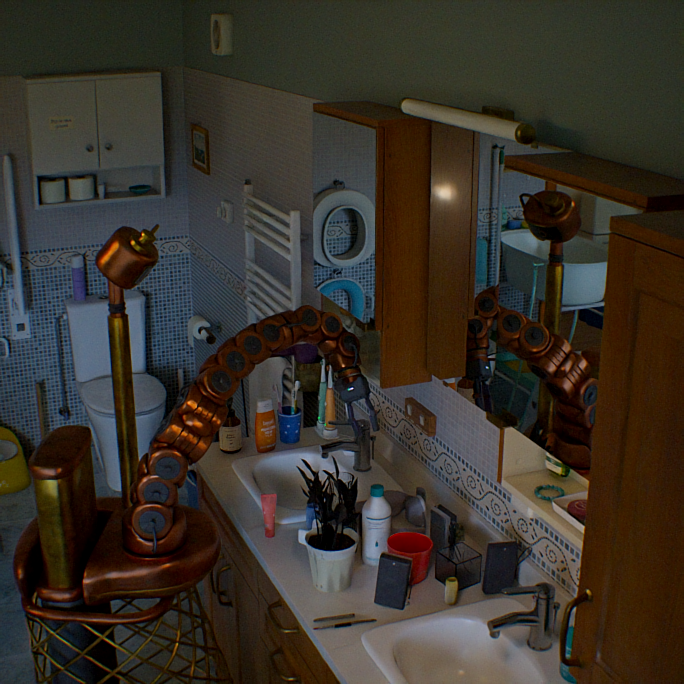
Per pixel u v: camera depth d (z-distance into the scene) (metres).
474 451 2.634
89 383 4.830
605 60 1.945
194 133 4.748
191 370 5.330
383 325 2.702
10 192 4.556
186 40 4.762
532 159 1.963
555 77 2.107
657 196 1.632
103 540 2.552
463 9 2.411
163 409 4.696
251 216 3.891
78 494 2.456
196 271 5.061
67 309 4.838
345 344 2.745
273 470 3.103
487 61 2.346
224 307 4.665
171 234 5.075
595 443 1.539
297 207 3.618
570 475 2.223
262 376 3.832
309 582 2.473
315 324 2.706
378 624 2.305
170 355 5.262
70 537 2.436
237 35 4.038
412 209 2.634
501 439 2.202
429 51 2.596
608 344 1.479
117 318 2.540
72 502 2.426
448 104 2.544
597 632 1.591
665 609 1.423
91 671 2.560
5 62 4.539
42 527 2.419
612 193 1.706
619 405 1.472
